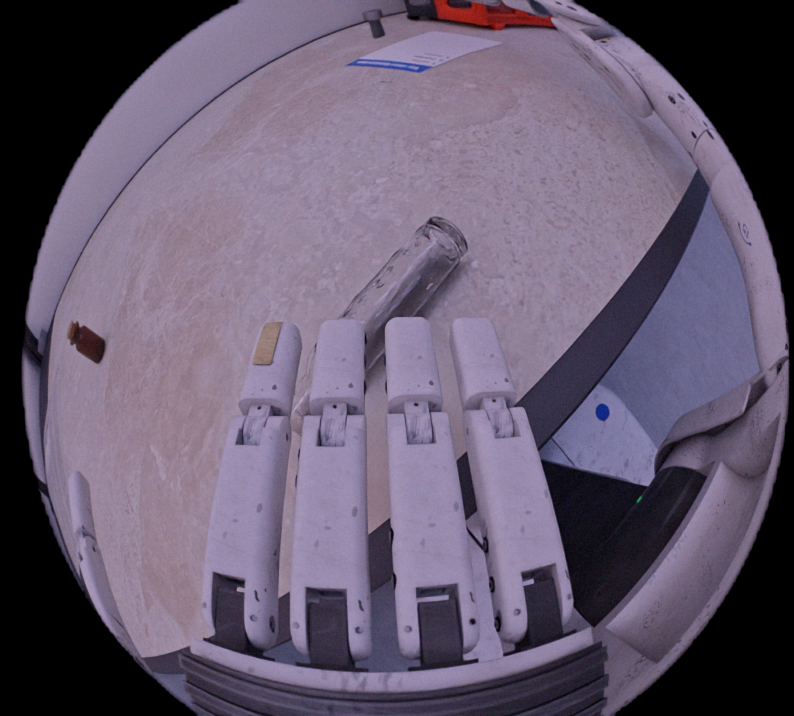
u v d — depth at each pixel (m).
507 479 0.069
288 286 0.191
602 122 0.203
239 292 0.199
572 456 0.529
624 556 0.156
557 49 0.277
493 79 0.241
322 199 0.211
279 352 0.093
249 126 0.287
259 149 0.257
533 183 0.186
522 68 0.248
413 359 0.093
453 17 0.316
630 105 0.158
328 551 0.058
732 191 0.080
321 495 0.066
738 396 0.115
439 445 0.075
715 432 0.167
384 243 0.188
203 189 0.258
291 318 0.184
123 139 0.293
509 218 0.180
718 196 0.102
